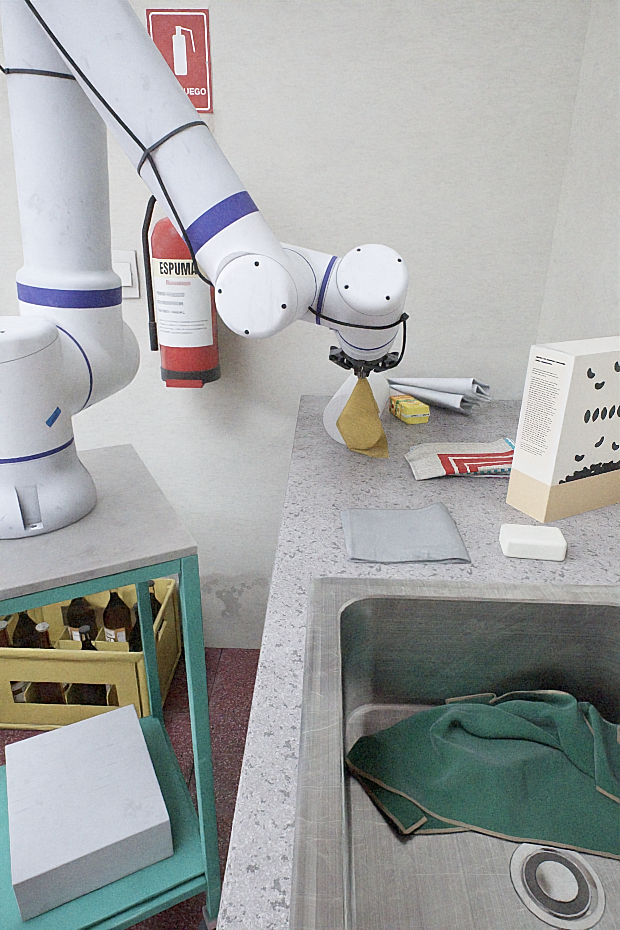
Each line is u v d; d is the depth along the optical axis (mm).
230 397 1663
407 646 786
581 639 773
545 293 1514
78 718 1655
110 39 644
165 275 1381
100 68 652
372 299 786
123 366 1018
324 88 1366
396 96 1367
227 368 1631
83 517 907
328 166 1428
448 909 580
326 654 659
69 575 767
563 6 1291
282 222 1481
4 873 1102
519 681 798
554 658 784
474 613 766
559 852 632
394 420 1416
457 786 684
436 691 808
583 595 768
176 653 1929
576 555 863
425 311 1554
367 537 888
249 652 1990
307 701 593
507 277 1514
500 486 1079
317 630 695
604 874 612
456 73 1346
